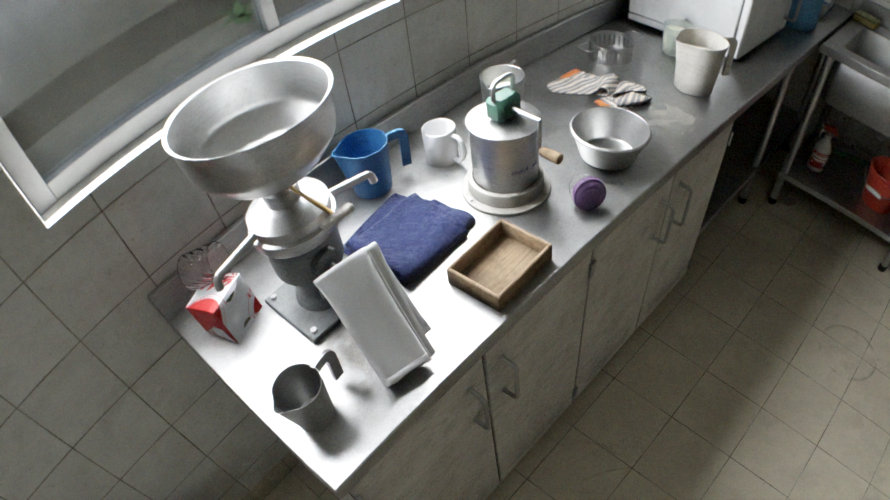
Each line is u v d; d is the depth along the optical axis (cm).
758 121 250.4
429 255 114.6
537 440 183.5
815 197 258.8
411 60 123.3
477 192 122.5
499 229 118.4
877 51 195.3
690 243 195.8
